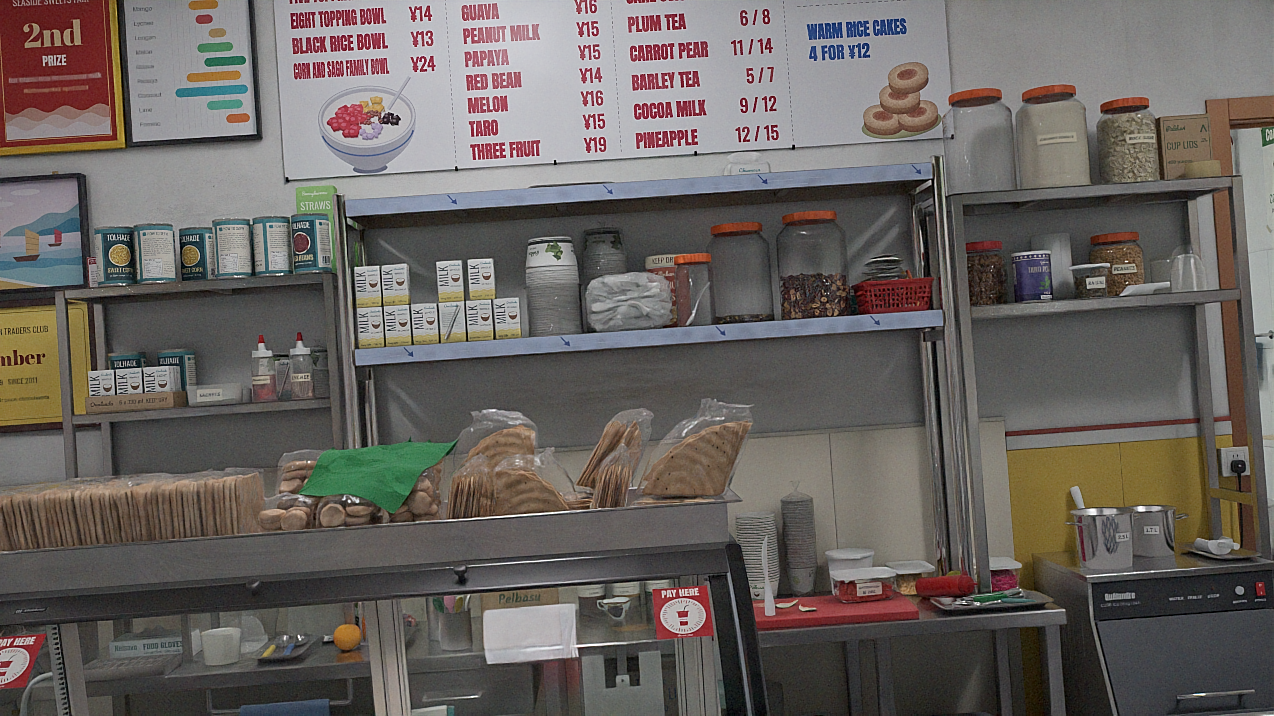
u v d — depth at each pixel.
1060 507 3.806
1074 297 3.827
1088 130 3.839
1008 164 3.665
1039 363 3.820
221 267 3.488
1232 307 3.831
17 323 3.738
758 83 3.808
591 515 2.024
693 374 3.793
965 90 3.576
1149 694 3.252
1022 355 3.820
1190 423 3.819
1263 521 3.504
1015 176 3.583
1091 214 3.834
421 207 3.464
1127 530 3.417
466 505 2.035
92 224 3.758
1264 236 5.715
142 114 3.759
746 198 3.790
